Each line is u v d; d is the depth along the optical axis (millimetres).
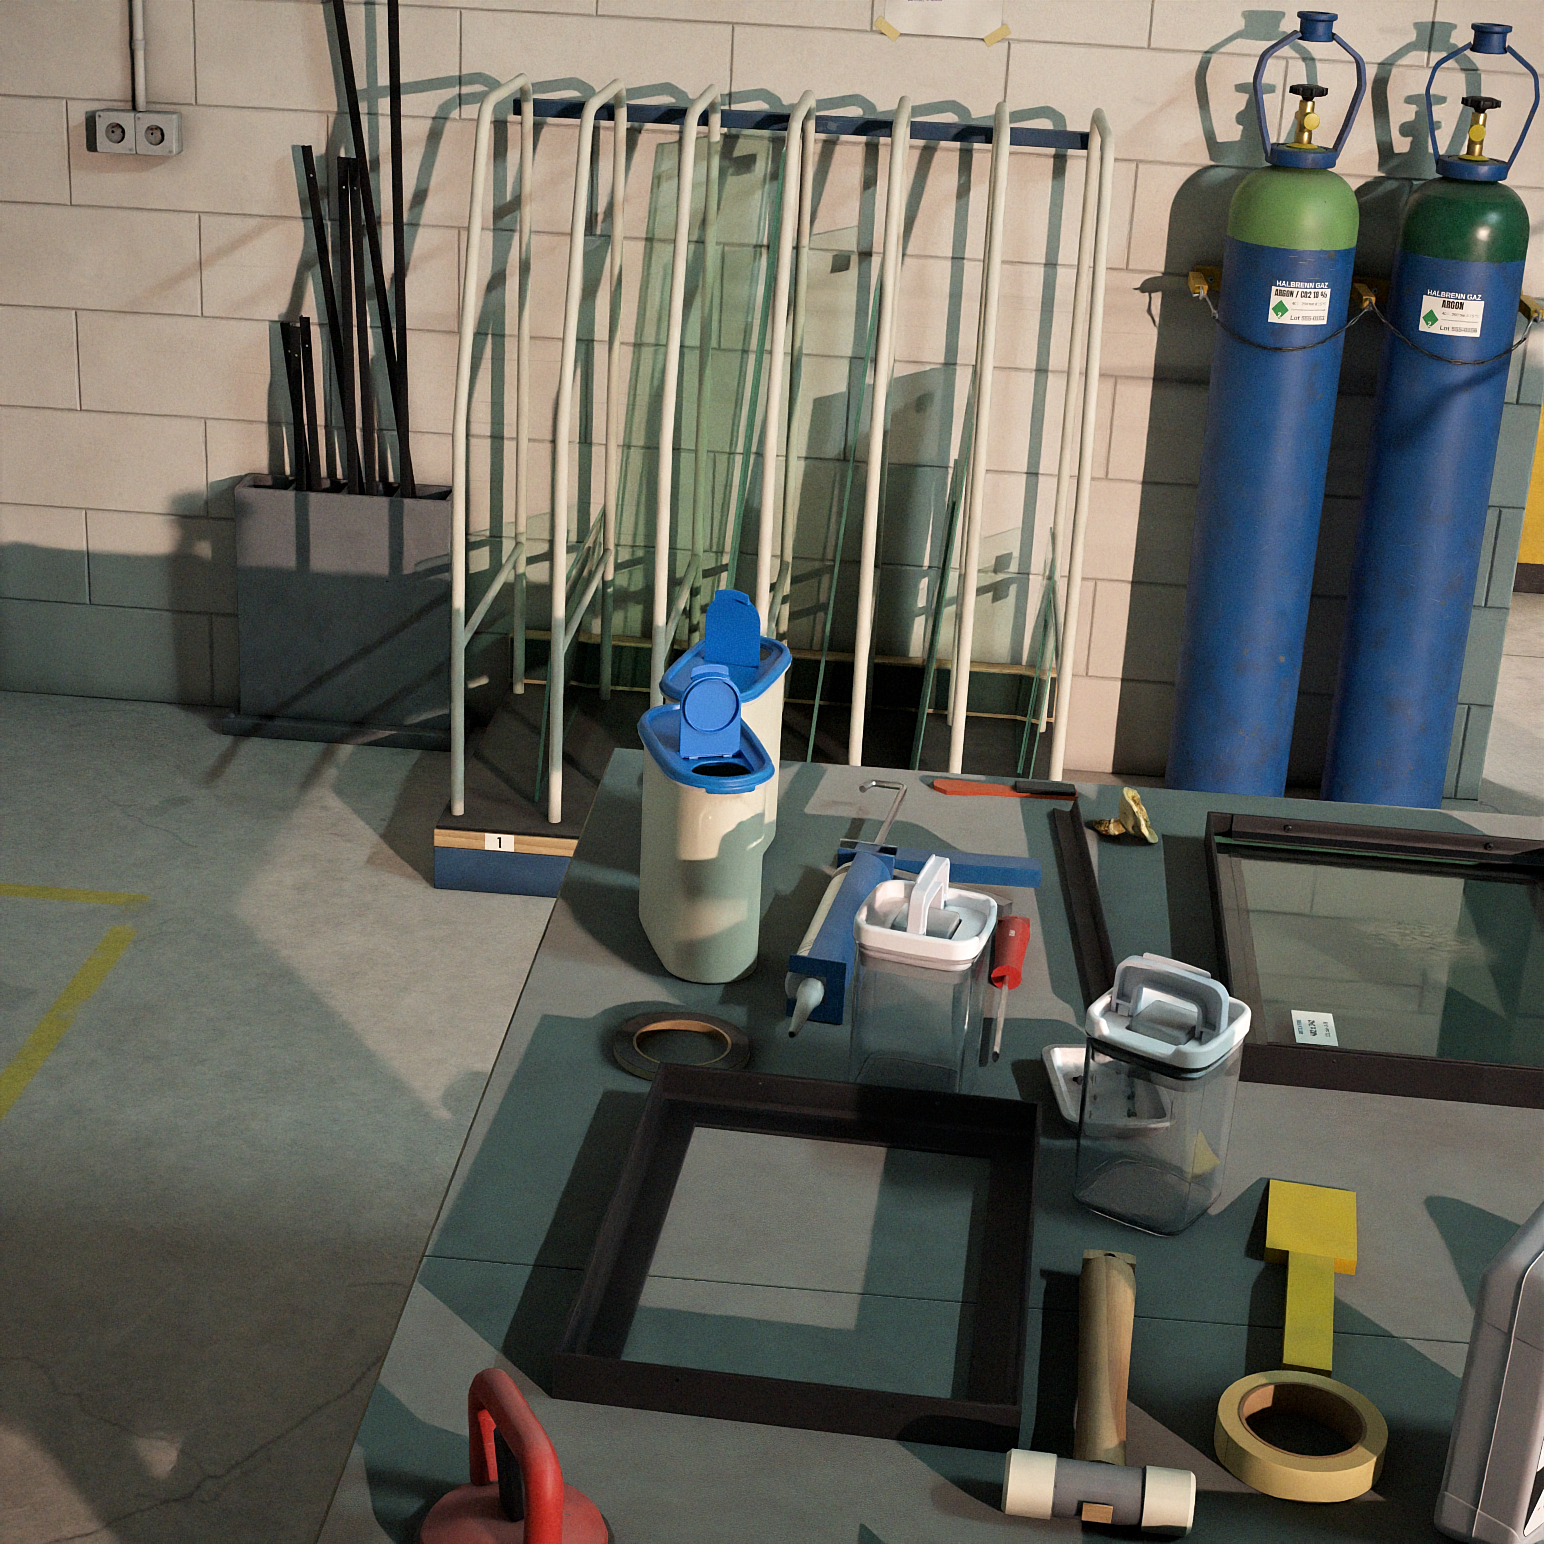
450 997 3974
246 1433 2920
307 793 4713
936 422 4773
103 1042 3778
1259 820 2503
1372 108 4497
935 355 4726
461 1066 3768
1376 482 4538
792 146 4066
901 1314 1727
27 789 4664
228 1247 3282
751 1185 1874
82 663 5093
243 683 4954
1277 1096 2041
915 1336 1703
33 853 4400
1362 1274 1800
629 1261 1764
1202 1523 1531
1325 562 4814
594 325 4756
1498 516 4757
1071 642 4147
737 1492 1539
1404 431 4463
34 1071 3685
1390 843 2495
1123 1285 1726
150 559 4999
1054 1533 1516
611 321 4638
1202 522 4598
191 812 4603
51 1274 3201
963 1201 1868
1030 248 4638
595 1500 1525
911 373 4742
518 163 4654
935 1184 1889
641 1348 1674
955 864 2348
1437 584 4538
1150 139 4549
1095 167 4467
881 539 4755
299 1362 3056
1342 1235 1830
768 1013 2134
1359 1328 1736
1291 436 4461
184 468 4923
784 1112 1968
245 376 4845
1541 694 5588
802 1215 1839
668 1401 1607
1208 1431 1618
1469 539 4528
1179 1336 1717
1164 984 1825
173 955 4060
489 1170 1875
